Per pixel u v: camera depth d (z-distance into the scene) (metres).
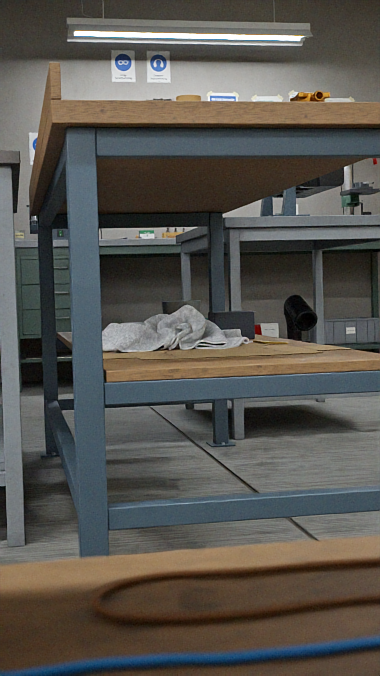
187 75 6.526
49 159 2.014
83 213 1.633
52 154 1.944
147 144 1.653
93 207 1.636
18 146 6.339
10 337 2.170
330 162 2.191
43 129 1.933
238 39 6.211
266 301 6.694
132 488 2.805
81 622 0.393
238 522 2.360
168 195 2.832
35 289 5.682
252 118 1.655
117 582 0.433
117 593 0.429
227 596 0.420
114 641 0.370
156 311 6.554
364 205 6.796
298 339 4.176
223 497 1.726
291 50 6.652
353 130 1.720
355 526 2.290
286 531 2.260
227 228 3.649
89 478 1.654
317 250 4.749
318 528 2.280
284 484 2.801
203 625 0.385
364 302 6.827
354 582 0.435
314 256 4.751
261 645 0.362
